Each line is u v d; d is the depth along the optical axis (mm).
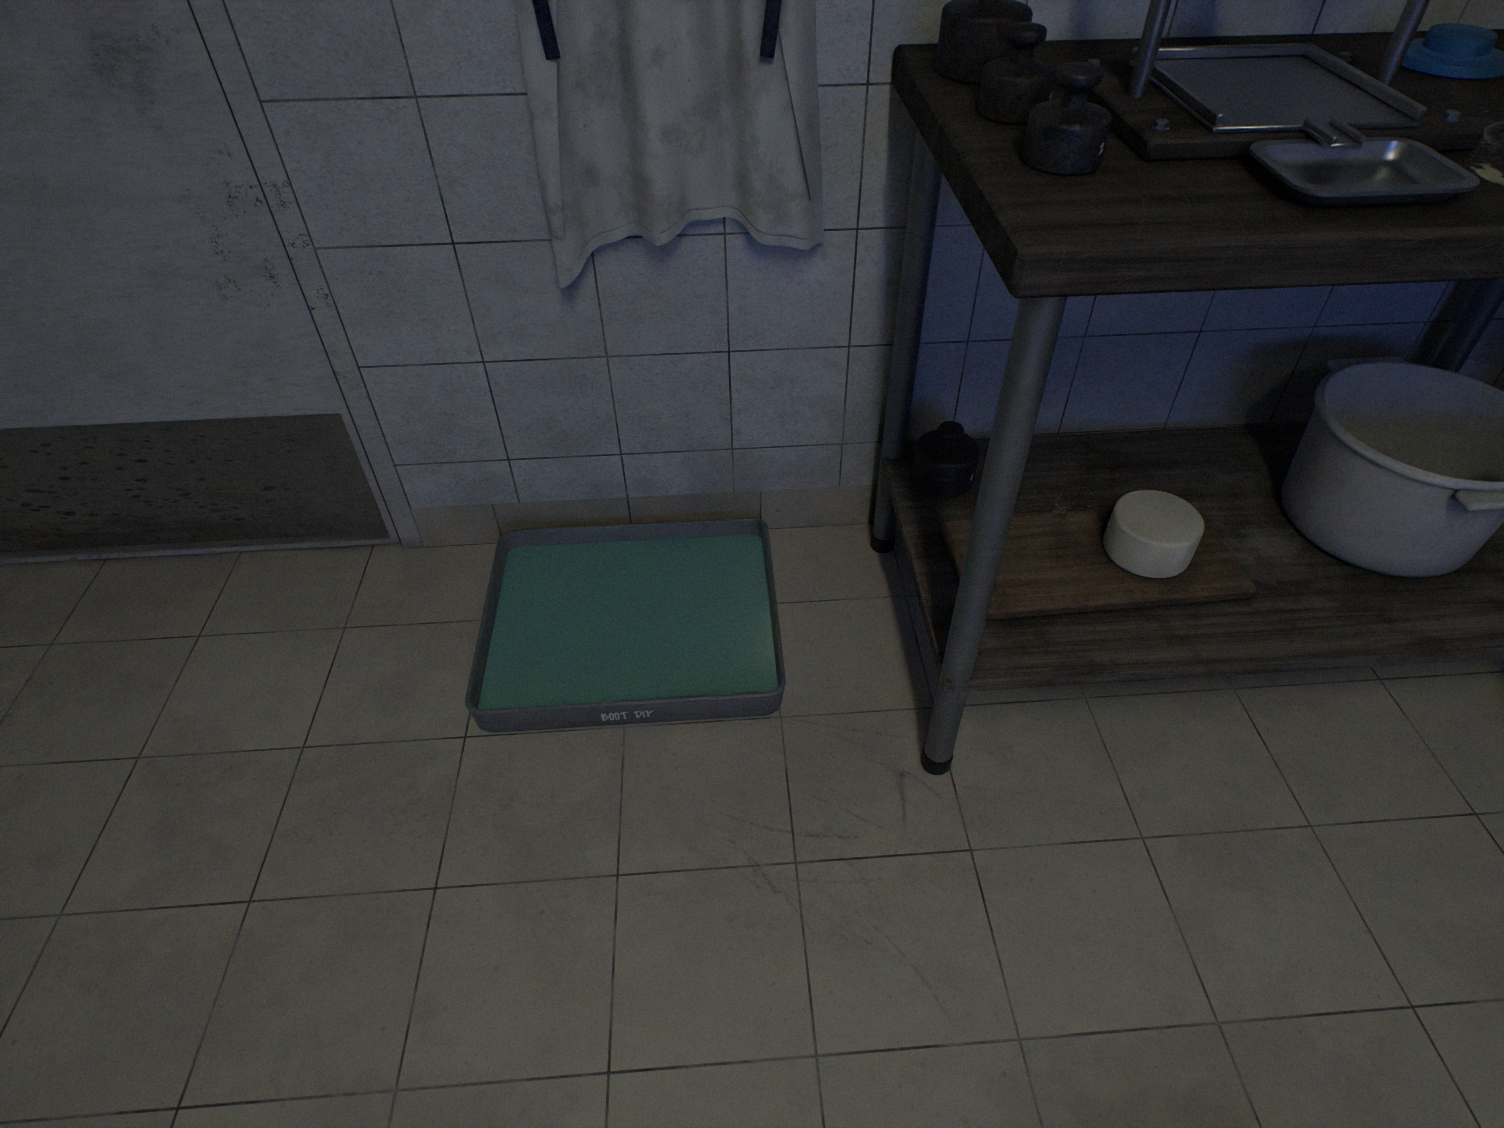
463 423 1539
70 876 1252
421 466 1595
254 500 1621
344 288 1355
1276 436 1598
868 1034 1101
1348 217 784
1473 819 1306
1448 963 1159
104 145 1195
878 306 1442
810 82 1162
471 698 1397
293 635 1569
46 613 1609
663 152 1189
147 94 1156
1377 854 1268
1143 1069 1072
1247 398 1625
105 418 1483
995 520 1002
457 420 1534
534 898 1226
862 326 1465
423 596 1635
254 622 1591
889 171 1293
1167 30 1190
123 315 1361
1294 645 1250
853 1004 1126
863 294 1425
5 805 1332
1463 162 873
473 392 1498
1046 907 1215
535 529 1668
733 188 1268
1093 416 1628
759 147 1197
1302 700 1460
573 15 1098
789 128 1185
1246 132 873
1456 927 1193
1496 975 1148
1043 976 1150
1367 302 1504
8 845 1286
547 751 1396
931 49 1152
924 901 1221
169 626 1585
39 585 1659
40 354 1395
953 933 1190
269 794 1344
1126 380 1578
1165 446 1578
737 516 1733
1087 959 1165
